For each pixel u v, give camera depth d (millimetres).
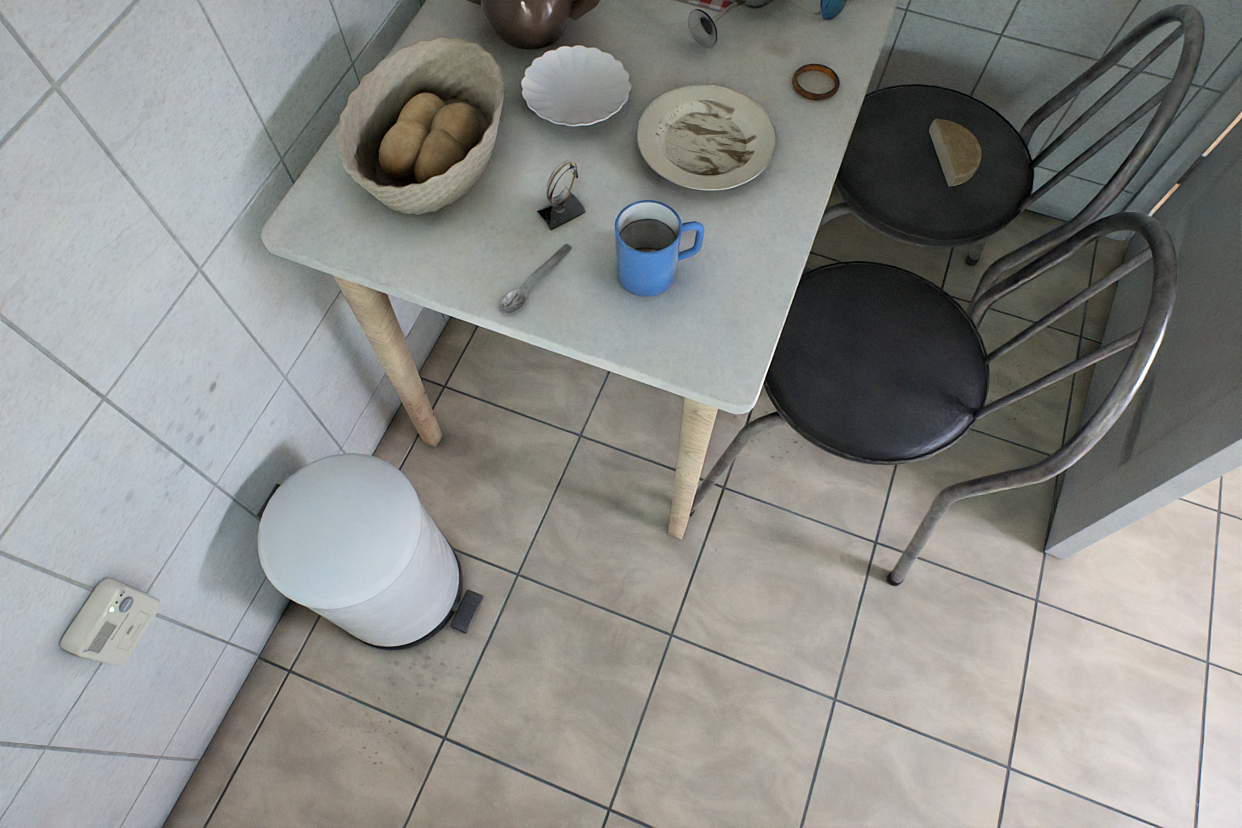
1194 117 1697
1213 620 1620
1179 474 1269
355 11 1189
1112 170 1875
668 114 1163
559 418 1798
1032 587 1646
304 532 1254
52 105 792
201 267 1066
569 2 1189
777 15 1274
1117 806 1474
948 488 1249
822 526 1697
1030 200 1446
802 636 1600
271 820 1453
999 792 1483
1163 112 1153
